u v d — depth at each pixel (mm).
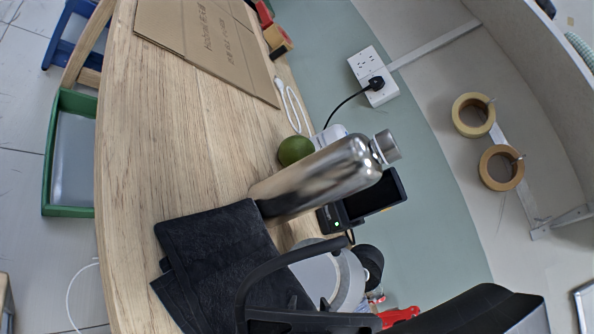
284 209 348
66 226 681
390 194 500
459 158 557
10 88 606
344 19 770
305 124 730
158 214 243
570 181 404
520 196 468
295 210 347
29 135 649
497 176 504
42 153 679
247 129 458
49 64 734
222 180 348
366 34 723
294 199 336
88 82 779
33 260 546
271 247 336
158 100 302
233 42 547
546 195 435
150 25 327
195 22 442
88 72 741
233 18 613
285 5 921
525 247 449
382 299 550
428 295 554
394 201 494
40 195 635
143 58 303
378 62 659
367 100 702
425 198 592
